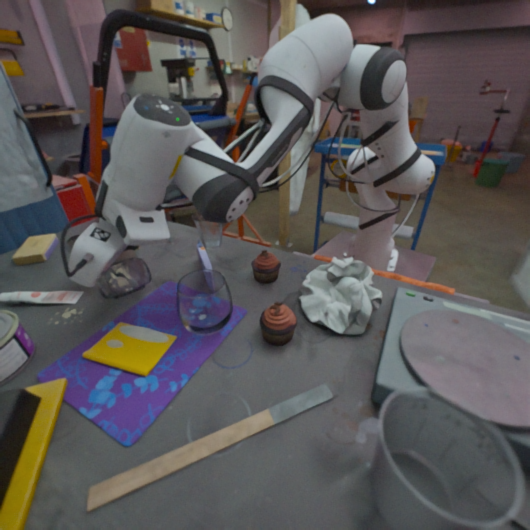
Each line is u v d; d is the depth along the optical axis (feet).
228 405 1.235
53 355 1.472
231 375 1.363
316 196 12.151
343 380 1.335
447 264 7.519
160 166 1.221
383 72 1.623
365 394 1.274
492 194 12.199
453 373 1.148
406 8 17.965
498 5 16.041
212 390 1.296
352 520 0.907
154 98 1.174
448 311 1.460
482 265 7.466
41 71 8.131
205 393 1.284
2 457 0.934
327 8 20.536
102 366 1.403
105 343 1.512
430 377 1.133
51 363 1.429
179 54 12.081
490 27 16.585
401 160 2.393
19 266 2.203
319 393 1.267
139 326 1.634
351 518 0.911
